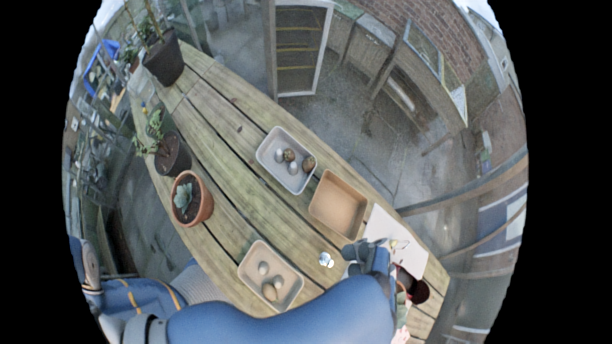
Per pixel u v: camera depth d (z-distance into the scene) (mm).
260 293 314
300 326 60
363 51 1295
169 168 315
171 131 333
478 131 1661
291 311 71
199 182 301
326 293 81
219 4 1612
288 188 379
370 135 1421
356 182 433
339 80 1584
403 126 1513
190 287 555
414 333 283
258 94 490
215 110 465
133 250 861
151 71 359
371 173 1318
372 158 1355
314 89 1407
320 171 434
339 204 410
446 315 817
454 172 1452
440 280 343
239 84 499
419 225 1206
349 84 1583
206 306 57
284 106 1426
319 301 74
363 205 389
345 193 417
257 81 1501
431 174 1383
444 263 1075
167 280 885
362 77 1646
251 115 466
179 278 577
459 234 1186
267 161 426
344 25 1212
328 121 1417
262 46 1669
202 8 2148
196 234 358
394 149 1409
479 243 149
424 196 1297
